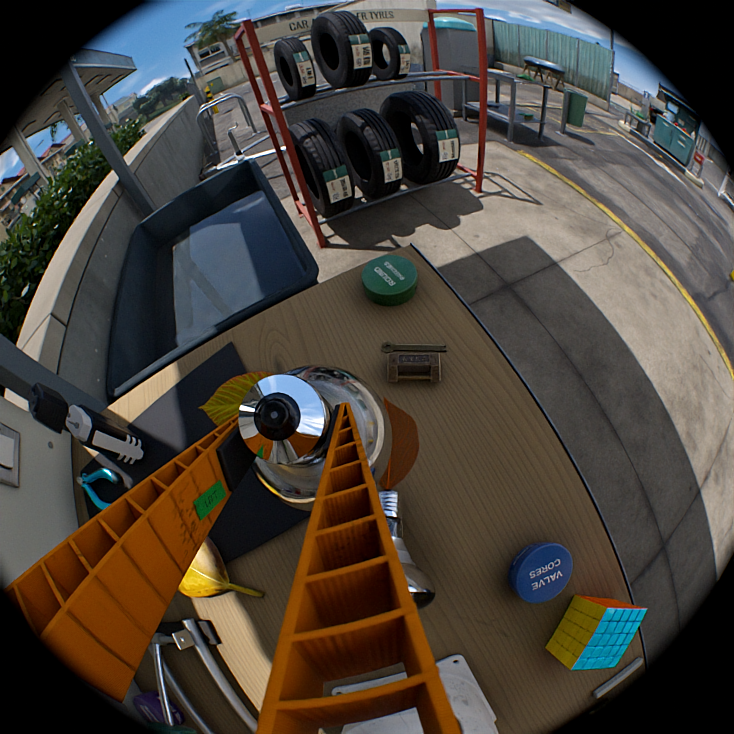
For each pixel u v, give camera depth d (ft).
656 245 4.544
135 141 6.081
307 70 2.726
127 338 2.040
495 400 0.882
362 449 0.231
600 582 0.524
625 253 4.548
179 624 0.629
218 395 1.026
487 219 5.414
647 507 2.498
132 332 2.149
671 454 2.687
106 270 2.111
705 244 4.299
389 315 1.087
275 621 0.660
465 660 0.517
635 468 2.838
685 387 3.034
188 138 8.606
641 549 2.228
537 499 0.719
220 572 0.712
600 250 4.670
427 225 5.527
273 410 0.245
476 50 5.939
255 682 0.531
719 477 2.002
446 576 0.672
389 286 1.055
